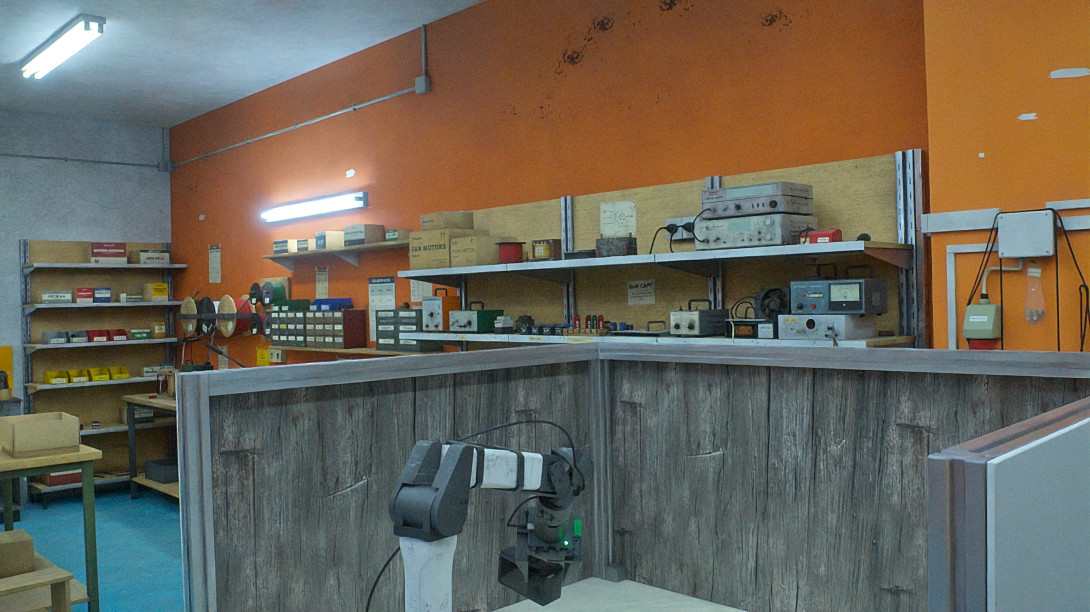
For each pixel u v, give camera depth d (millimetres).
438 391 1910
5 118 6586
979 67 2604
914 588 1688
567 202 4071
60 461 3771
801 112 3271
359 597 1763
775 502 1905
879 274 3037
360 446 1771
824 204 3179
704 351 1983
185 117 7081
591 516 2239
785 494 1887
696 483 2054
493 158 4503
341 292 5555
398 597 1828
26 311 6596
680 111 3666
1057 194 2461
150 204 7357
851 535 1780
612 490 2240
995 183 2581
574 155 4101
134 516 6185
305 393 1687
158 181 7406
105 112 6791
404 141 5046
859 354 1720
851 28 3122
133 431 6746
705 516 2037
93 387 7000
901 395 1702
